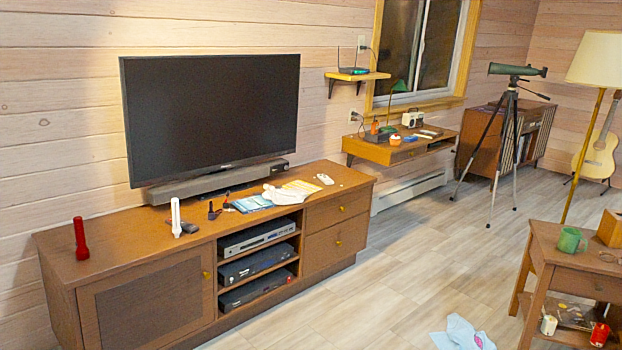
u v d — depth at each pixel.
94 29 1.664
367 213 2.605
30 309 1.808
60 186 1.746
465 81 3.923
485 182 4.363
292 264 2.338
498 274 2.737
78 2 1.599
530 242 2.182
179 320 1.810
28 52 1.536
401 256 2.877
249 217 1.948
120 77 1.670
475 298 2.480
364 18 2.734
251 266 2.040
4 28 1.468
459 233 3.249
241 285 2.150
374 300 2.405
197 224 1.855
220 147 2.087
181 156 1.951
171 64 1.788
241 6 2.087
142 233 1.752
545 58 4.690
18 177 1.631
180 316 1.807
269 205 2.052
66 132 1.702
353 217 2.515
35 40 1.540
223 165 2.133
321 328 2.162
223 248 1.894
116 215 1.889
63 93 1.654
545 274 1.864
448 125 3.982
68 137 1.713
